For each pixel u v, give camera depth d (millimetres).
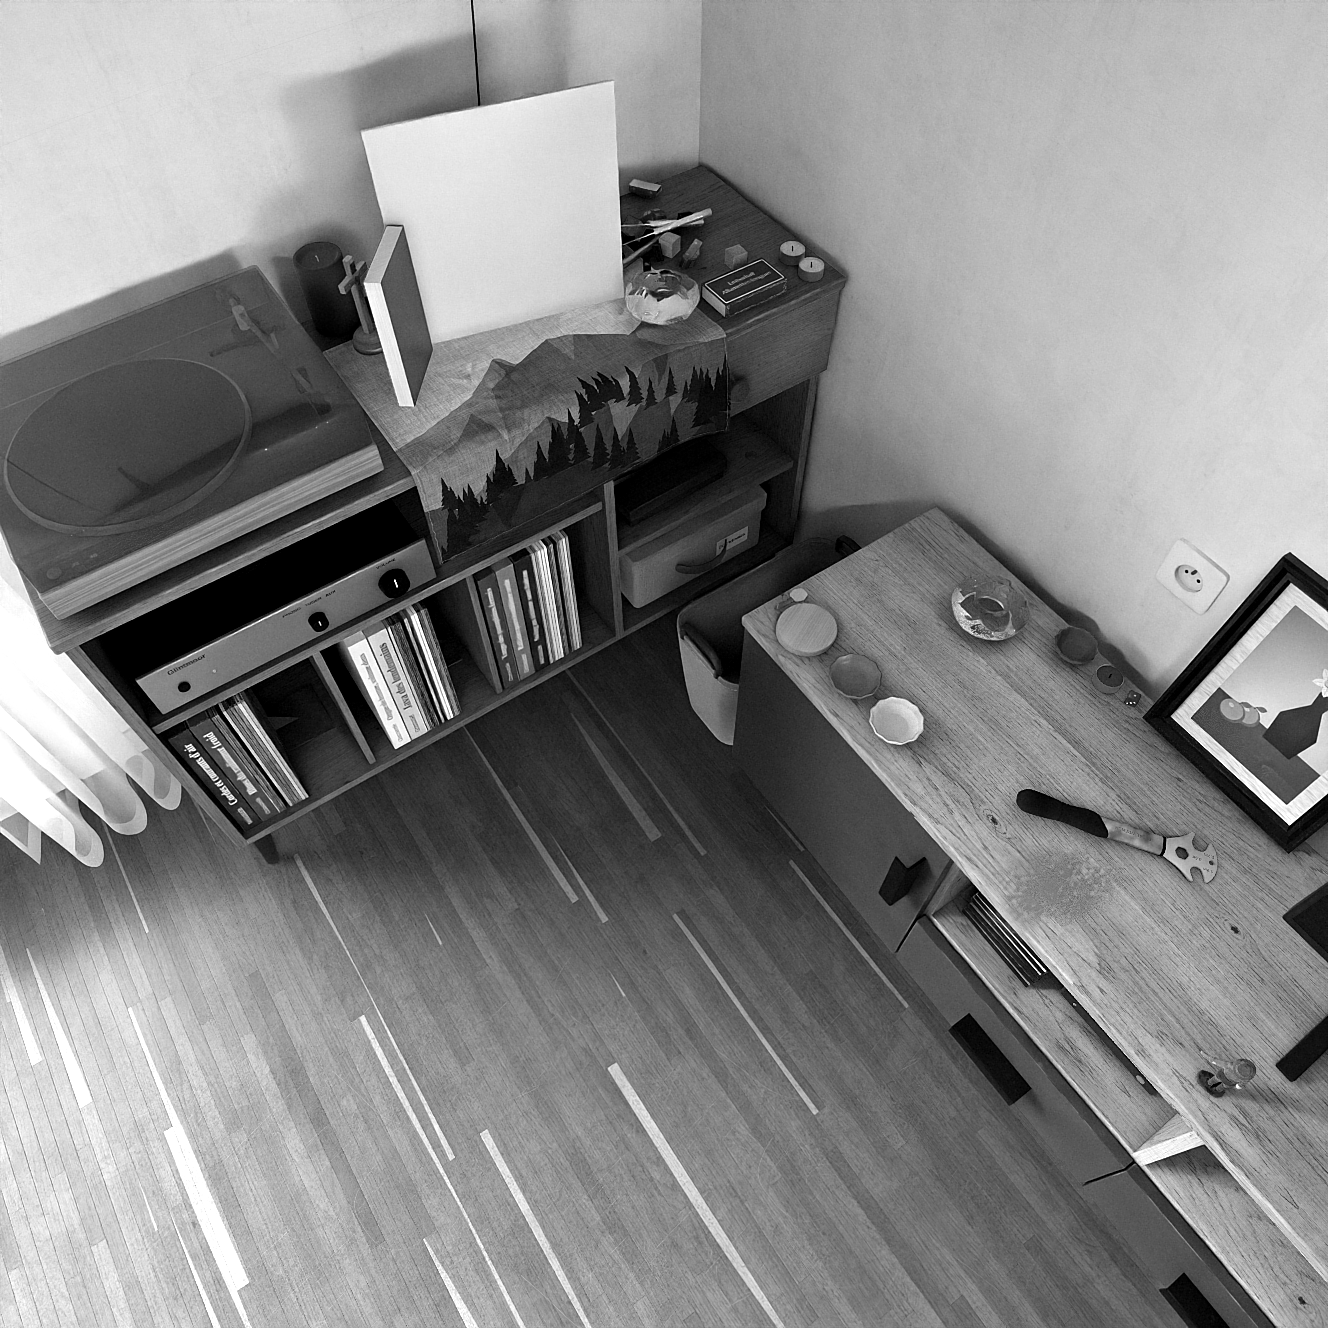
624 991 1705
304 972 1728
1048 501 1426
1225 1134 1067
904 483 1695
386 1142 1578
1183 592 1284
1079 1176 1405
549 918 1777
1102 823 1243
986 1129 1579
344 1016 1686
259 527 1251
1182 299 1095
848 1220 1511
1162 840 1239
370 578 1440
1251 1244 1216
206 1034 1671
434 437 1331
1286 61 888
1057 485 1396
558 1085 1623
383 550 1441
